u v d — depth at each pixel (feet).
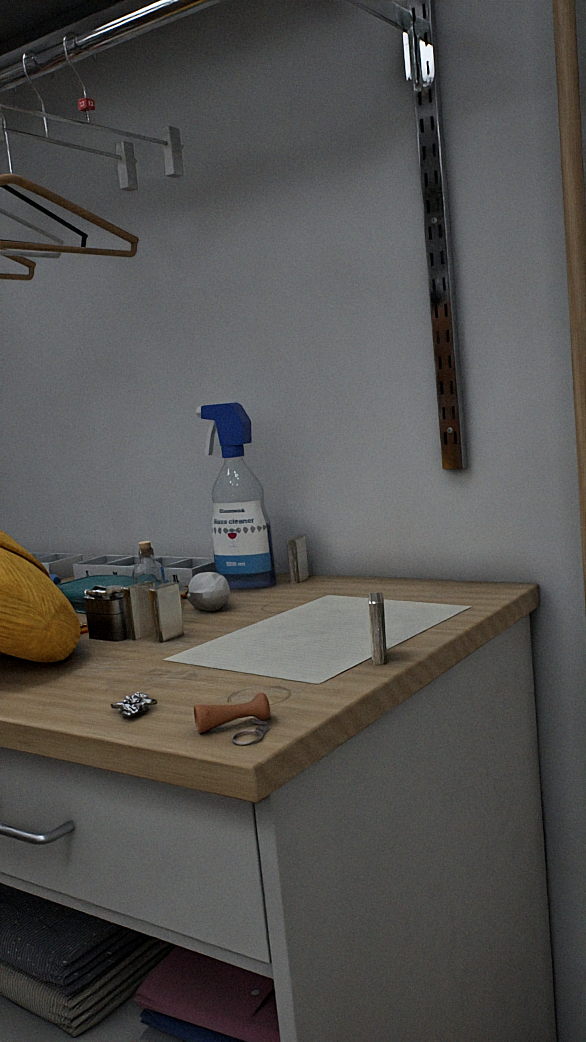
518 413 3.758
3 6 4.526
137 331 4.853
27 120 5.041
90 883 2.858
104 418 5.101
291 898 2.439
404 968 2.951
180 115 4.456
